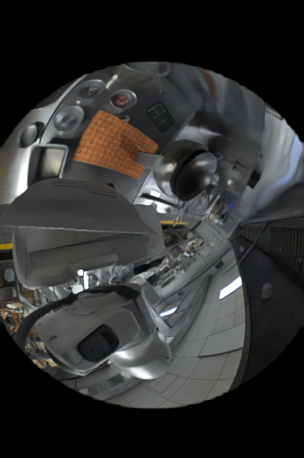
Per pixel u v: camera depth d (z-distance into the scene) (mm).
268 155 211
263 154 250
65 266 67
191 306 3241
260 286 543
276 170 238
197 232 6118
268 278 526
